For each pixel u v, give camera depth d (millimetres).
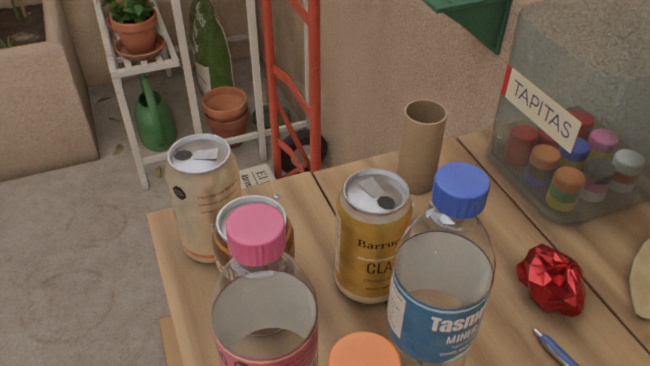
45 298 1582
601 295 558
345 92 1646
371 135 1542
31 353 1460
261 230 306
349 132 1697
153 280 1628
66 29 2009
